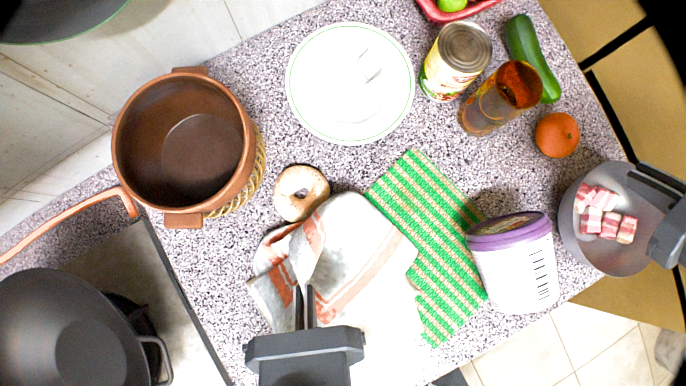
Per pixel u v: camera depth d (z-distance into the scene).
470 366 1.323
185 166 0.473
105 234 0.643
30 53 0.317
